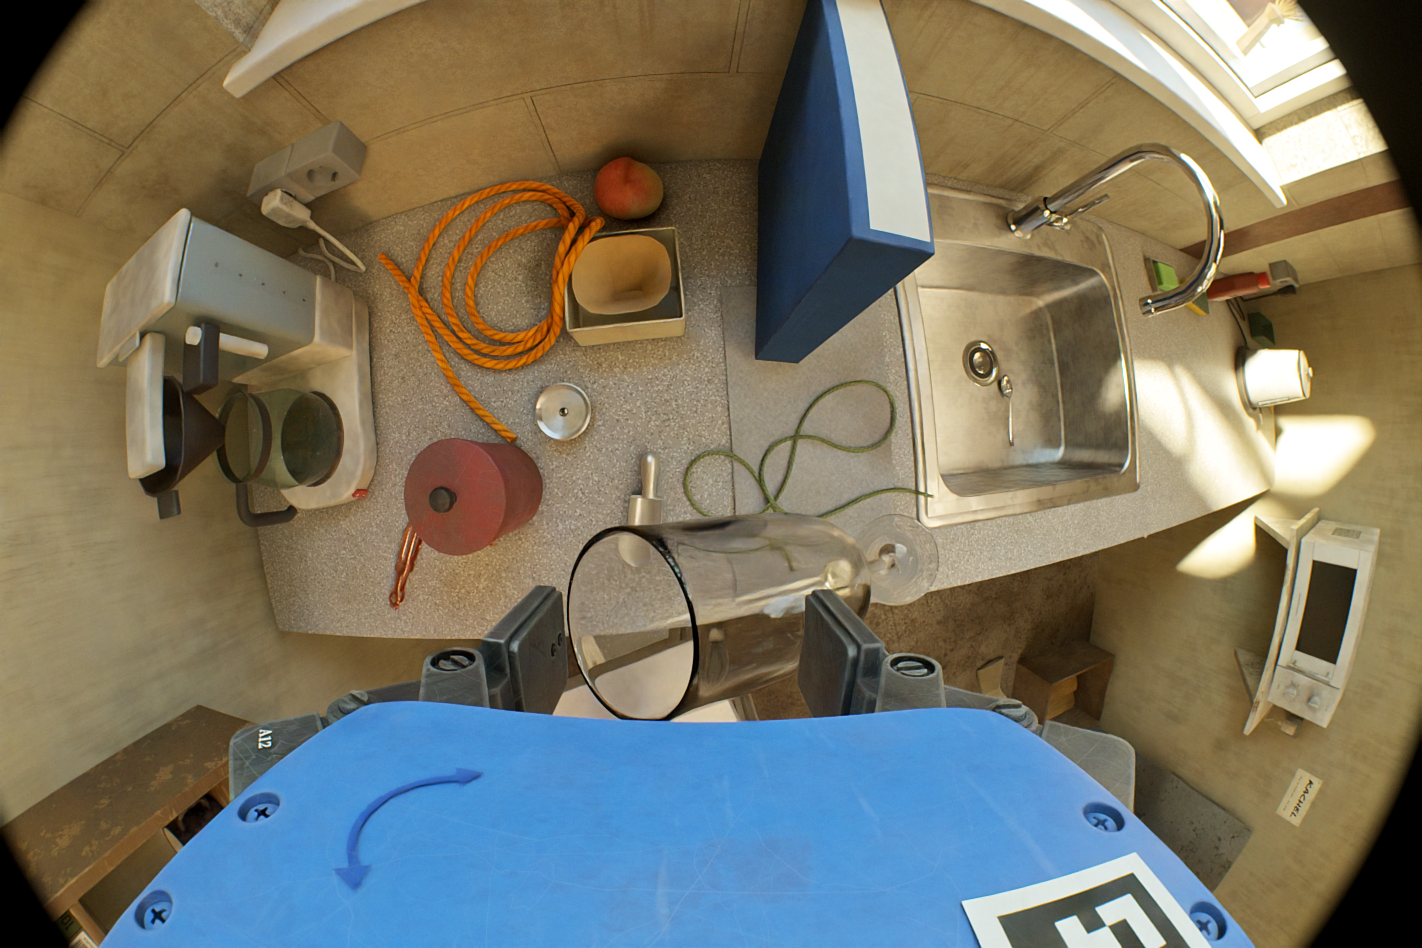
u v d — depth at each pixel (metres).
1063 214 0.473
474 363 0.522
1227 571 0.837
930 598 1.522
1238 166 0.202
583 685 0.605
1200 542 0.977
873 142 0.215
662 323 0.472
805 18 0.253
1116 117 0.282
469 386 0.530
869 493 0.554
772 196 0.430
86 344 0.198
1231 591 0.809
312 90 0.229
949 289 0.711
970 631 1.540
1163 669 1.099
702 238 0.529
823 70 0.232
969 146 0.446
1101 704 1.363
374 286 0.514
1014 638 1.554
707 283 0.533
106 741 0.164
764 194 0.477
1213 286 0.517
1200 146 0.238
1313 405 0.437
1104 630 1.486
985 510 0.563
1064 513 0.573
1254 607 0.691
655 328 0.490
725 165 0.522
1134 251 0.550
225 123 0.198
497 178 0.495
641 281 0.512
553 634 0.111
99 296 0.204
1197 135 0.223
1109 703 1.381
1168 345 0.565
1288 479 0.569
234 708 0.424
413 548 0.541
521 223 0.518
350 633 0.545
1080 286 0.609
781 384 0.541
